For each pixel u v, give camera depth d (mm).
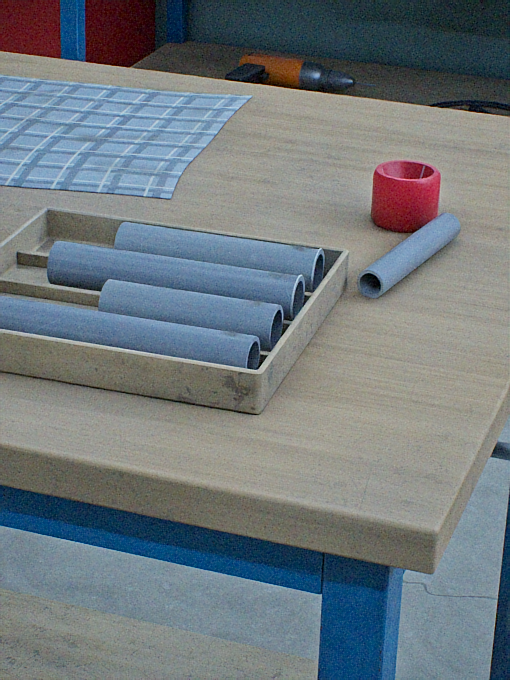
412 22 4041
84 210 1388
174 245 1241
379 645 1016
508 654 1800
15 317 1117
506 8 3954
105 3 3946
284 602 2353
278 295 1171
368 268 1241
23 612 1995
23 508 1065
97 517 1048
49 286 1205
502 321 1213
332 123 1617
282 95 1694
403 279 1278
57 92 1675
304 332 1151
